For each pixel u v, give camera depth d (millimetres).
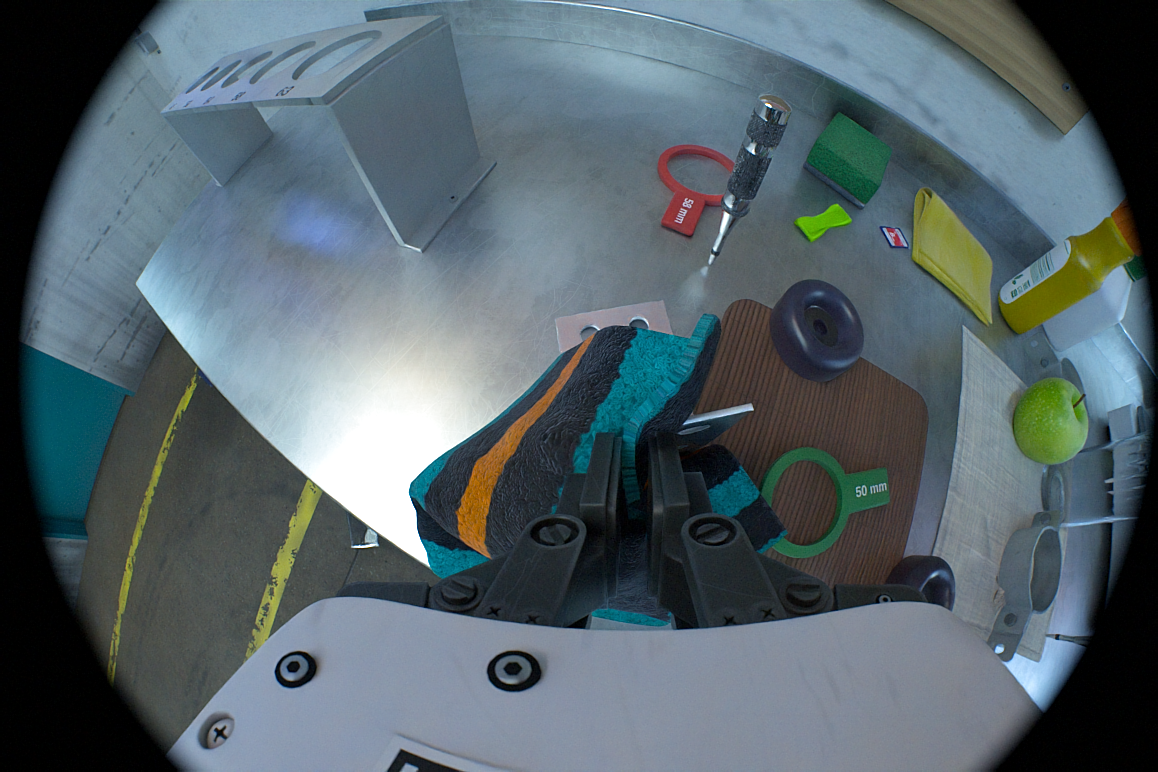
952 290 252
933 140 258
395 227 231
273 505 958
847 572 178
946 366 229
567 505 89
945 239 266
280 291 244
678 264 249
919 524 189
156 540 848
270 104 139
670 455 95
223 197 294
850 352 198
